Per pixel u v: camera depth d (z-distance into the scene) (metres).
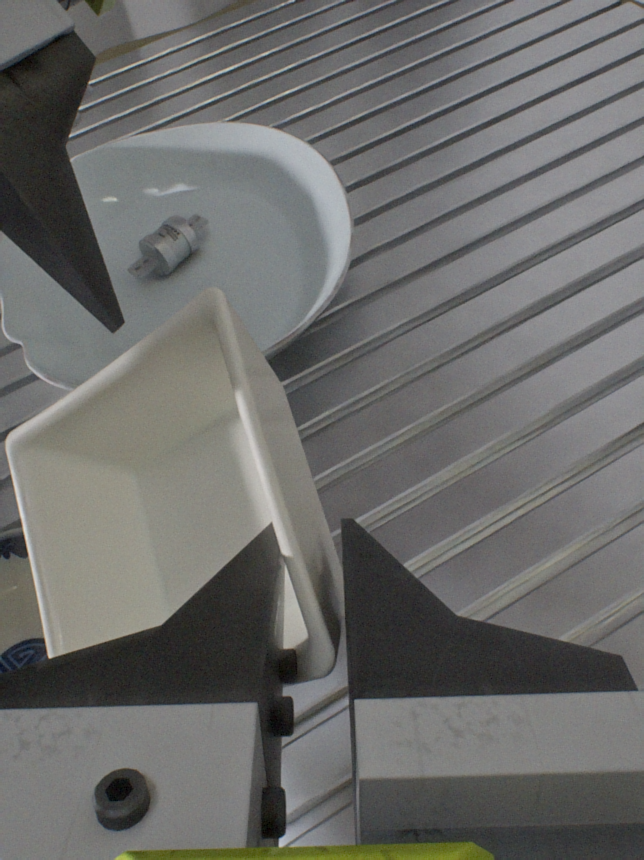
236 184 0.561
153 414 0.180
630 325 0.447
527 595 0.361
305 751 0.332
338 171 0.568
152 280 0.515
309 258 0.503
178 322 0.156
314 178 0.519
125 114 0.655
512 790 0.085
